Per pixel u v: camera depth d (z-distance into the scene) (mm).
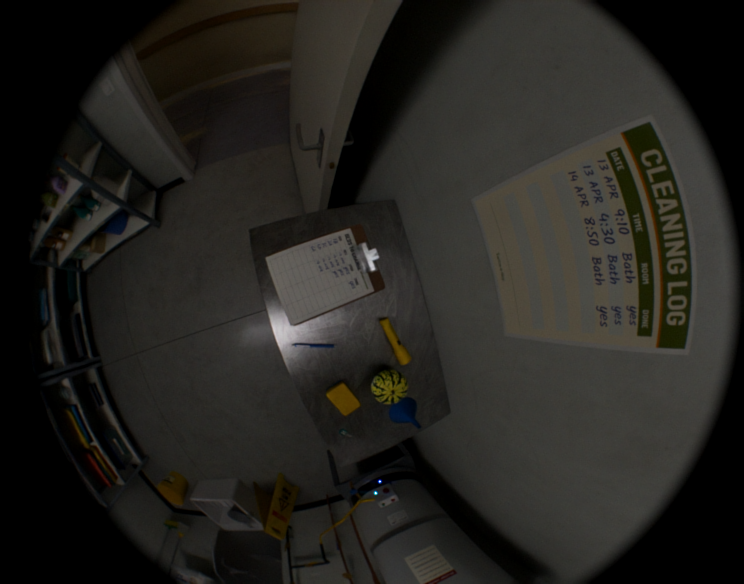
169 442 785
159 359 901
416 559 351
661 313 87
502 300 389
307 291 563
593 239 181
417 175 528
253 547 493
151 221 806
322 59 256
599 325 193
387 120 543
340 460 561
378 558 416
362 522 706
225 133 1130
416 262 690
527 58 119
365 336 622
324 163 497
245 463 1077
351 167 974
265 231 527
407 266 683
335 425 568
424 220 574
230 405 1120
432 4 133
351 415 590
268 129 1287
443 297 603
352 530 889
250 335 1238
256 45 771
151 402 788
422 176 510
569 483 200
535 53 101
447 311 603
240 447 1091
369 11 89
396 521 630
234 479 976
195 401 1000
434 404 702
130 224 704
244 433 1128
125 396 630
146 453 583
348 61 187
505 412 440
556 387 286
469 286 485
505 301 382
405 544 460
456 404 684
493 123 259
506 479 439
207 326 1114
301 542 704
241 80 1104
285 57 1131
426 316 701
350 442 580
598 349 199
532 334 330
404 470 1079
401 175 599
